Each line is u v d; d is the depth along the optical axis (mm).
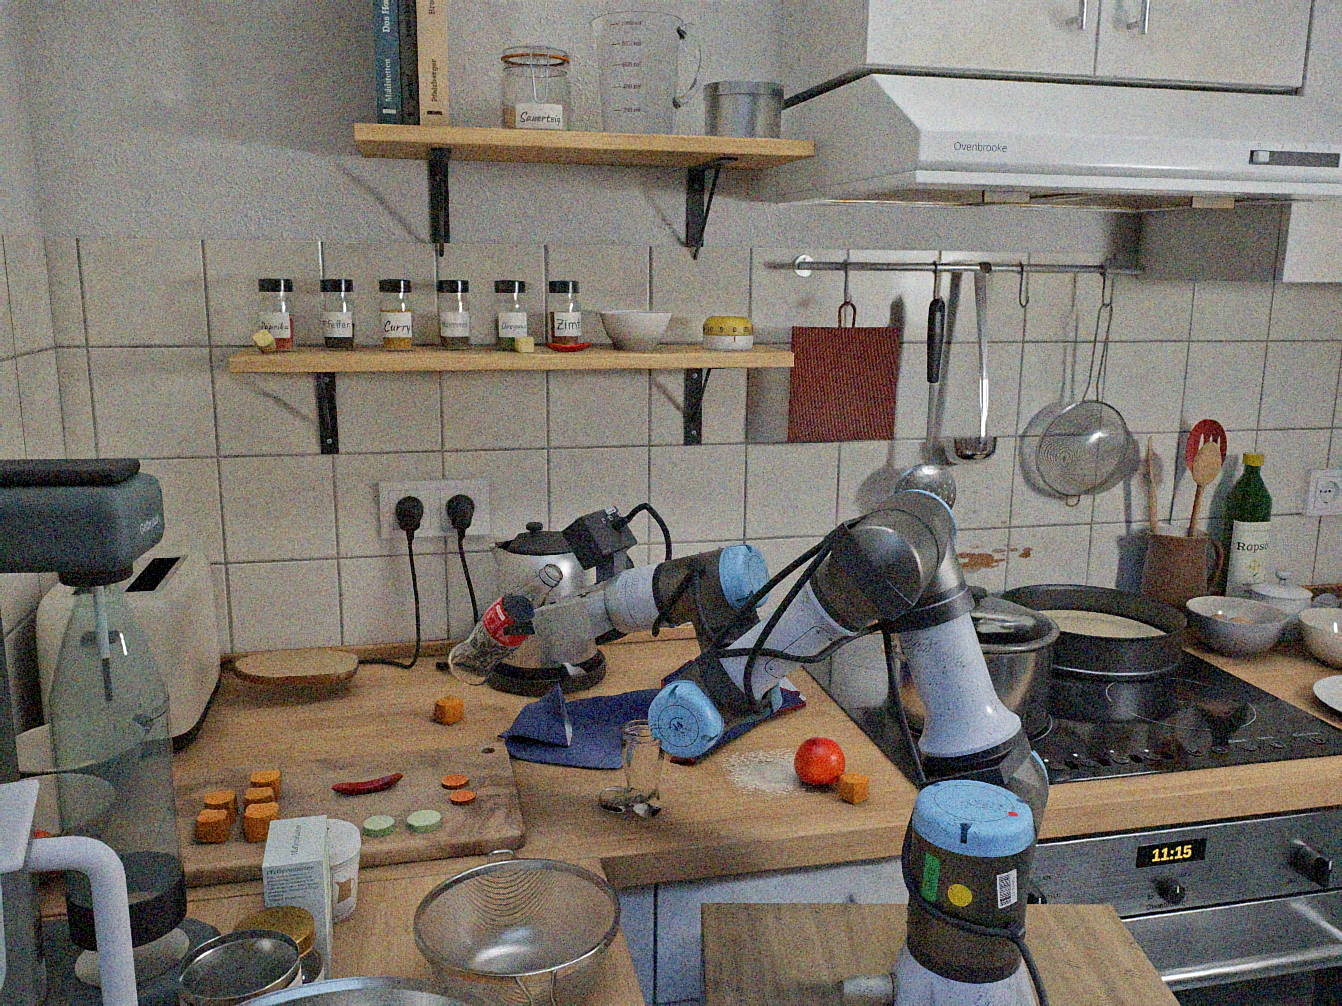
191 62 1418
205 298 1471
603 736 1341
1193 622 1667
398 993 702
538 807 1176
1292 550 1944
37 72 1382
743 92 1401
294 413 1525
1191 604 1714
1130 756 1302
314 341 1512
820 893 1170
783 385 1675
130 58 1402
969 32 1310
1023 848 831
